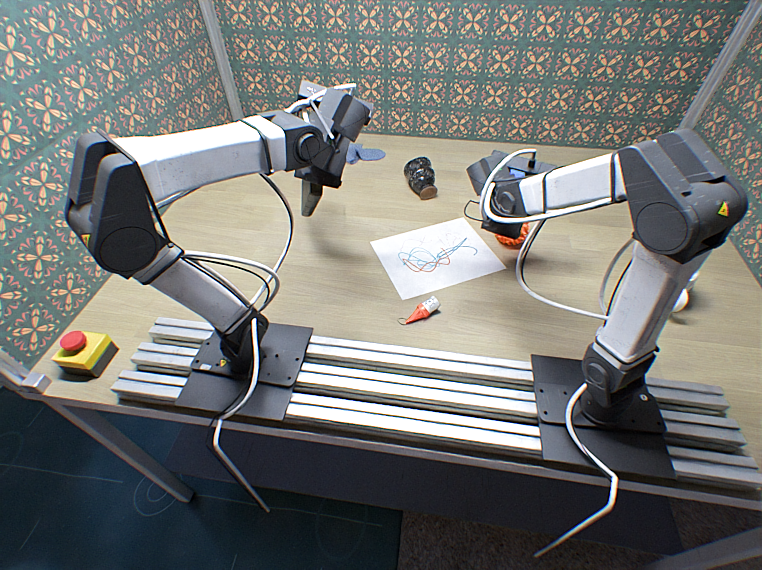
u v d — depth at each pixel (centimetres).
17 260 74.5
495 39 117.1
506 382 75.2
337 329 85.7
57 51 78.0
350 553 126.5
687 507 135.3
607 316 62.6
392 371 77.7
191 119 121.1
